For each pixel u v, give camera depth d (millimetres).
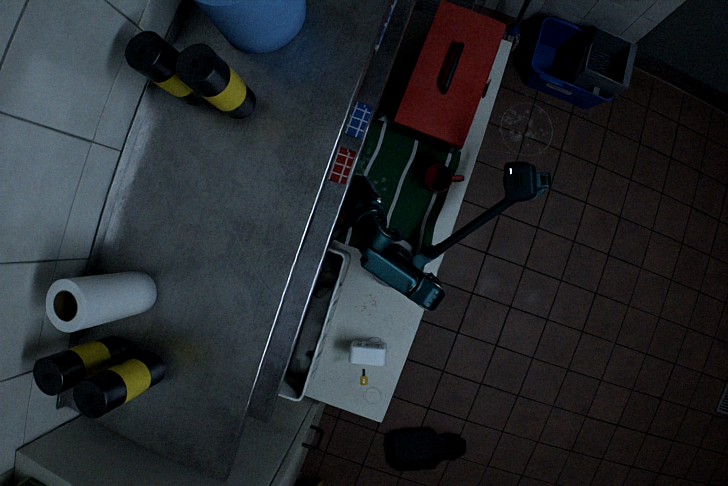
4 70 502
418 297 1122
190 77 645
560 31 2237
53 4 537
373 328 1588
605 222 2408
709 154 2361
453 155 1567
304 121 846
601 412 2405
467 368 2456
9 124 546
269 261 850
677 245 2377
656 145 2386
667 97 2379
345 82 841
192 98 820
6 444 704
